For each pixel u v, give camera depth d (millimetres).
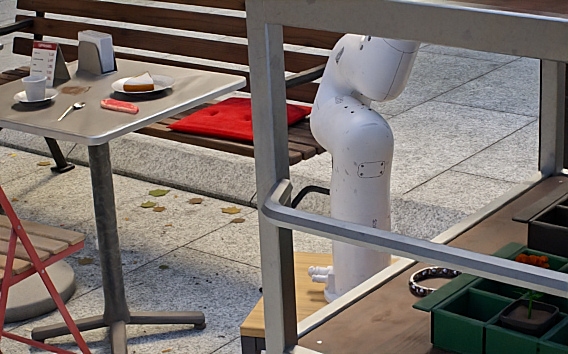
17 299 3587
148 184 4667
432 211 4018
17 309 3558
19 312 3563
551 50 951
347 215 1866
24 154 5099
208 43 4059
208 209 4382
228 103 3880
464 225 1542
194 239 4122
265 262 1228
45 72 3297
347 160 1825
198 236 4145
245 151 3591
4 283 2766
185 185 4577
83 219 4349
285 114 1181
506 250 1359
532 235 1442
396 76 1809
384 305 1346
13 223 2754
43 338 3405
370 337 1275
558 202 1492
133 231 4217
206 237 4134
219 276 3824
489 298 1256
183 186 4583
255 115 1176
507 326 1188
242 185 4455
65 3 4486
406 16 1030
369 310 1336
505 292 1318
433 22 1014
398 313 1325
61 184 4717
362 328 1295
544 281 954
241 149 3599
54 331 3403
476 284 1284
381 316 1320
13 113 3055
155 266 3922
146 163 4749
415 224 4009
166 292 3729
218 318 3542
